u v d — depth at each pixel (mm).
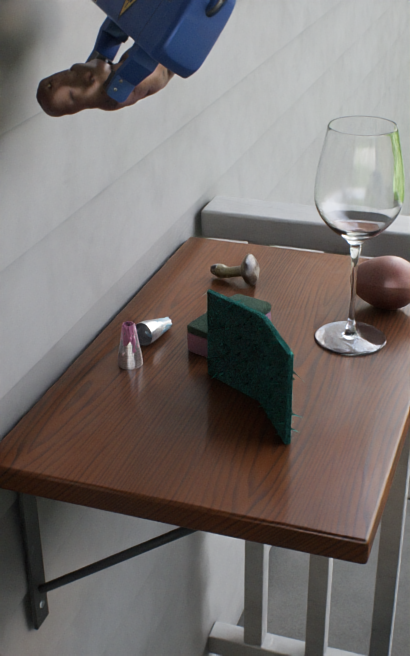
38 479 869
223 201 1391
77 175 1000
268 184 1694
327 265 1247
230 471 869
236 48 1432
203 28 729
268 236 1348
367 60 2411
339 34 2074
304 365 1029
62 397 980
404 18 2876
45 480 867
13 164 884
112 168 1075
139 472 869
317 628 1644
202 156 1358
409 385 991
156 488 849
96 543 1189
